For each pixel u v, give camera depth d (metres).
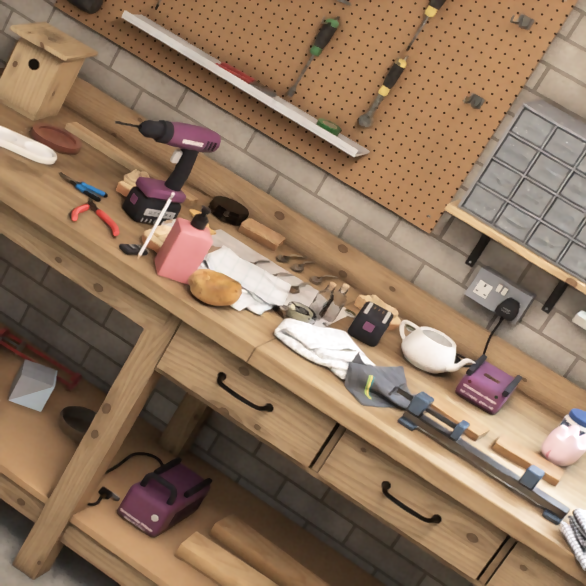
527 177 3.433
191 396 3.964
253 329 3.286
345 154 3.753
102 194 3.571
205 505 3.863
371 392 3.248
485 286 3.657
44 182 3.494
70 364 4.223
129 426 3.489
